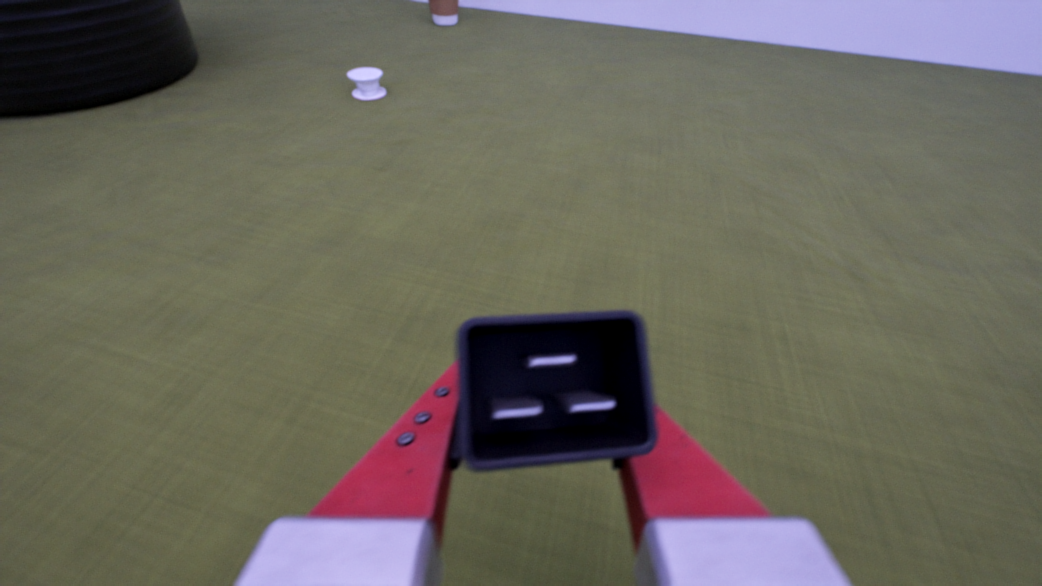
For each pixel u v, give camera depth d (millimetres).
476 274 274
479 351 81
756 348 241
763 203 351
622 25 751
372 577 56
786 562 57
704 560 57
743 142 433
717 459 193
